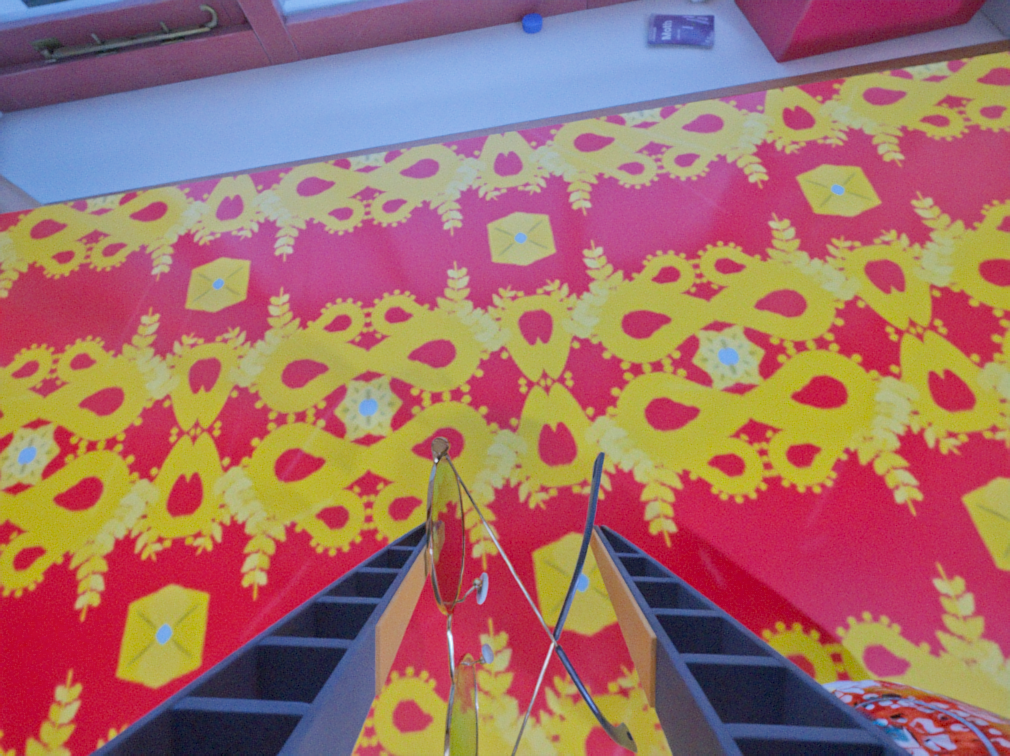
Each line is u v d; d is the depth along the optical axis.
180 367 0.236
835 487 0.186
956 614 0.166
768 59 0.541
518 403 0.212
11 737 0.177
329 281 0.250
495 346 0.225
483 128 0.538
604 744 0.160
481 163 0.275
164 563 0.198
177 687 0.178
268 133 0.567
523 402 0.212
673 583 0.101
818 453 0.192
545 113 0.538
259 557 0.195
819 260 0.228
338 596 0.097
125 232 0.278
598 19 0.598
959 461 0.186
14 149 0.599
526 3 0.590
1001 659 0.159
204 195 0.285
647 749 0.158
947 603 0.167
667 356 0.215
